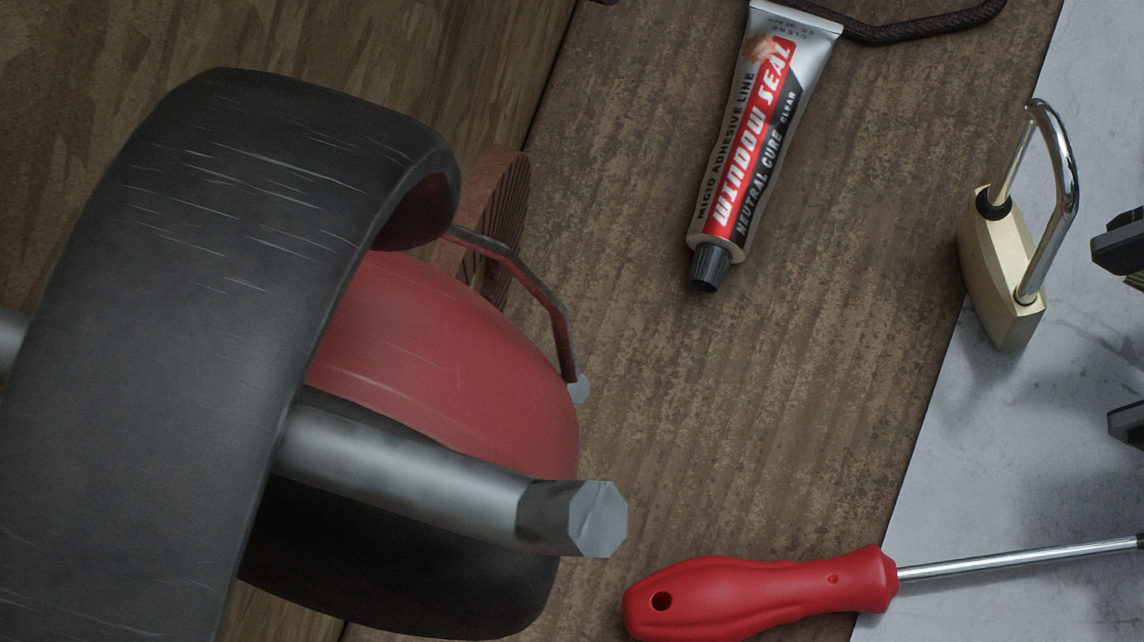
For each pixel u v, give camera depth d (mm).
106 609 377
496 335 487
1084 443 1112
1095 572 1102
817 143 1143
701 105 1147
